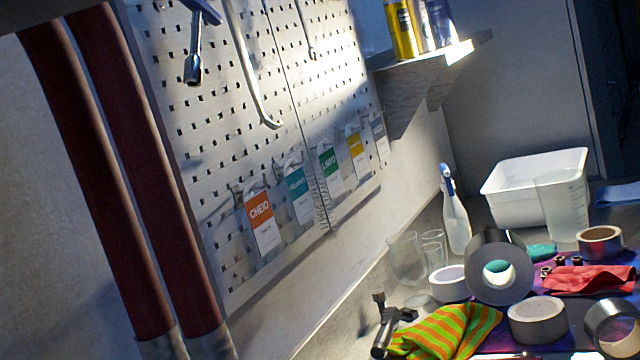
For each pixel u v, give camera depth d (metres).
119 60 0.800
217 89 1.183
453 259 1.826
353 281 1.580
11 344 0.817
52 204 0.893
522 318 1.304
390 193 1.833
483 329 1.394
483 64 2.202
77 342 0.896
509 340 1.338
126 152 0.820
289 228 1.318
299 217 1.286
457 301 1.565
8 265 0.827
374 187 1.678
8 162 0.846
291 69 1.410
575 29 2.066
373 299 1.578
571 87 2.117
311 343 1.355
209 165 1.133
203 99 1.145
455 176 2.272
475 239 1.519
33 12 0.787
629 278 1.452
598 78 2.314
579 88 2.109
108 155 0.867
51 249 0.882
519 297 1.473
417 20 1.813
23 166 0.864
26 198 0.861
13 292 0.828
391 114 1.867
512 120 2.218
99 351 0.925
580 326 1.320
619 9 8.807
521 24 2.120
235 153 1.200
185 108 1.101
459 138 2.306
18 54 0.882
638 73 8.720
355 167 1.521
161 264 0.856
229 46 1.231
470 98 2.251
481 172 2.311
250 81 1.190
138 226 0.898
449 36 1.860
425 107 2.163
